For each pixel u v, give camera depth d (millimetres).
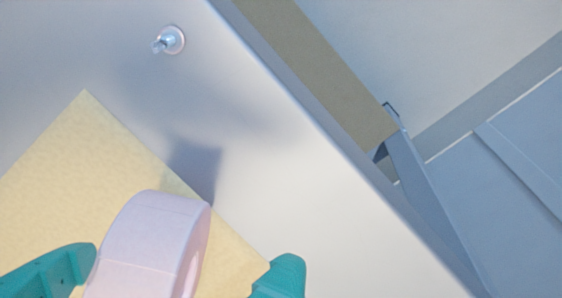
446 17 996
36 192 186
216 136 171
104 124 172
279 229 185
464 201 780
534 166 708
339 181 174
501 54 1017
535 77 914
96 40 160
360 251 186
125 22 157
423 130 1097
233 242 189
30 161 181
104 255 127
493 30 998
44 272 102
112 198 185
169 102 167
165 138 173
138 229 134
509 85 967
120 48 160
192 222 141
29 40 162
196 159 175
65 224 191
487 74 1036
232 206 182
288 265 102
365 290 193
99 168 180
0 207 191
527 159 734
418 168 722
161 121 170
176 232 136
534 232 614
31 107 172
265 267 192
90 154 177
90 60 163
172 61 161
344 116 892
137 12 155
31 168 182
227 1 175
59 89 168
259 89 162
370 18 1008
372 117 889
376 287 192
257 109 165
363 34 1022
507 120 879
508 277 588
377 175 192
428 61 1035
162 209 143
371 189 175
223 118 168
